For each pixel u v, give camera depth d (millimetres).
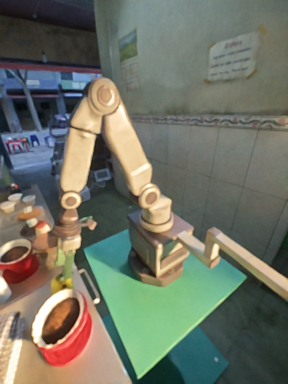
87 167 384
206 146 1320
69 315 383
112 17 1740
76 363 366
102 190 3039
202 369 925
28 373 356
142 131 1903
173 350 1003
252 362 949
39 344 333
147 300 568
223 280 617
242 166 1148
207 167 1369
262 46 887
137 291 597
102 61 2127
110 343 394
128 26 1600
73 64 4478
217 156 1272
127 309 546
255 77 949
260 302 1228
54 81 12825
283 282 299
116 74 1974
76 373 352
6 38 3516
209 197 1440
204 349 999
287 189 985
